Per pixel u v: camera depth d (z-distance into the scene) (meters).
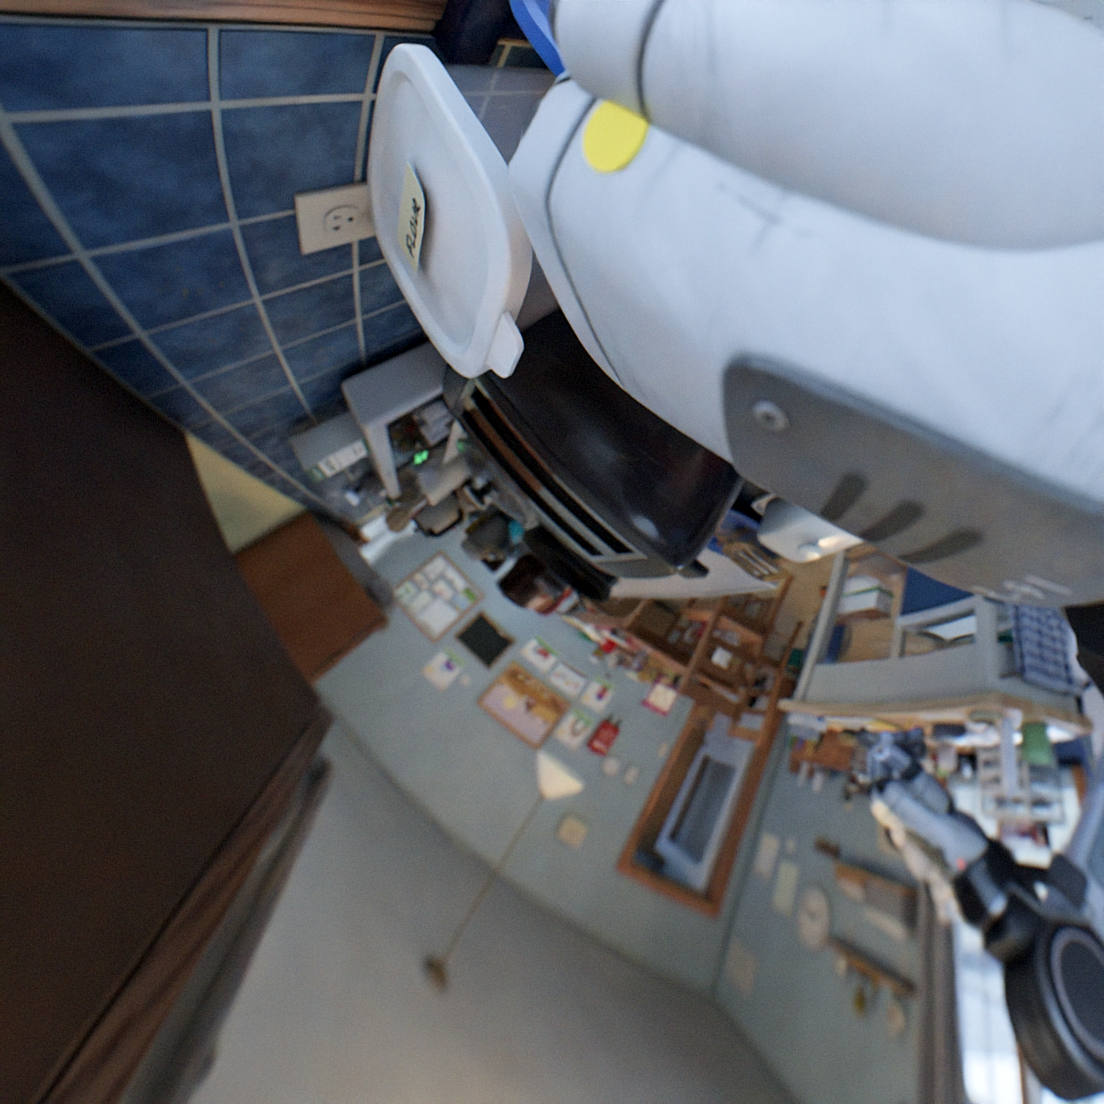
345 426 0.269
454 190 0.126
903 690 0.411
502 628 1.231
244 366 0.141
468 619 1.144
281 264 0.166
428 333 0.151
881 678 0.488
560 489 0.198
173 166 0.072
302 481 0.252
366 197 0.220
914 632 0.706
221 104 0.094
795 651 1.534
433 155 0.131
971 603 0.668
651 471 0.202
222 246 0.112
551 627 1.451
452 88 0.130
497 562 0.698
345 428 0.267
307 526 0.263
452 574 1.393
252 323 0.146
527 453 0.205
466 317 0.136
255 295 0.147
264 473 0.172
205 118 0.086
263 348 0.161
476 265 0.126
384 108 0.147
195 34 0.068
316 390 0.243
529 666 1.049
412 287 0.157
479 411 0.206
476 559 0.541
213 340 0.109
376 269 0.271
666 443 0.226
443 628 0.964
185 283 0.085
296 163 0.156
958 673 0.385
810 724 0.408
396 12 0.167
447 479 0.628
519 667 0.999
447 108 0.120
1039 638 0.398
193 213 0.088
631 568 0.176
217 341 0.113
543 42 0.163
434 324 0.151
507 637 1.172
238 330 0.133
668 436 0.232
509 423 0.190
